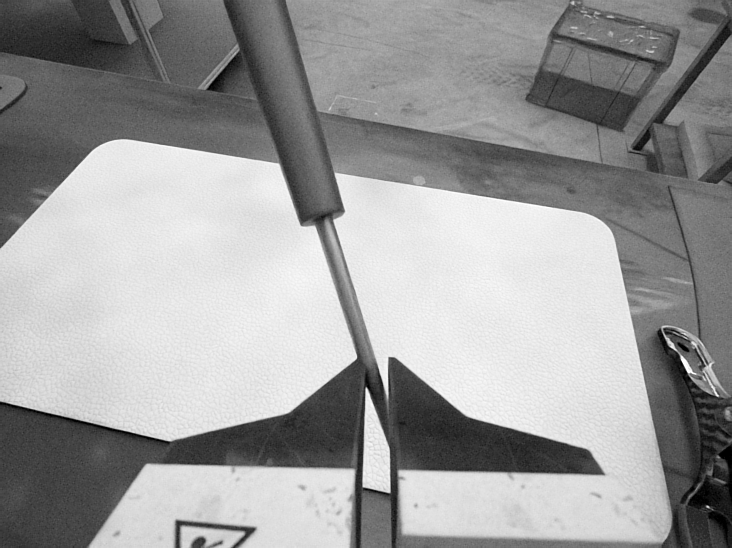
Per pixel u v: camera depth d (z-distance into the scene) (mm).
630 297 282
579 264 292
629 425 227
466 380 239
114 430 222
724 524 204
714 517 206
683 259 304
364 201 323
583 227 313
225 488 62
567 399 234
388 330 257
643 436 223
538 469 68
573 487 61
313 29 2389
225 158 349
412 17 2518
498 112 1946
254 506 59
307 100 118
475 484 62
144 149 353
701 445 208
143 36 1282
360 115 1901
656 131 1643
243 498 60
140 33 1276
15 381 232
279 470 65
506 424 225
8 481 206
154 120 385
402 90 2035
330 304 267
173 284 273
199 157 349
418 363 245
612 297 276
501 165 361
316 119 120
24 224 300
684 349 260
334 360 244
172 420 221
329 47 2270
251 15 114
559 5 2681
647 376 249
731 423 194
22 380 232
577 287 280
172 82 1614
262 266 283
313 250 293
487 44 2340
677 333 264
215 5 2030
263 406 227
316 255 290
